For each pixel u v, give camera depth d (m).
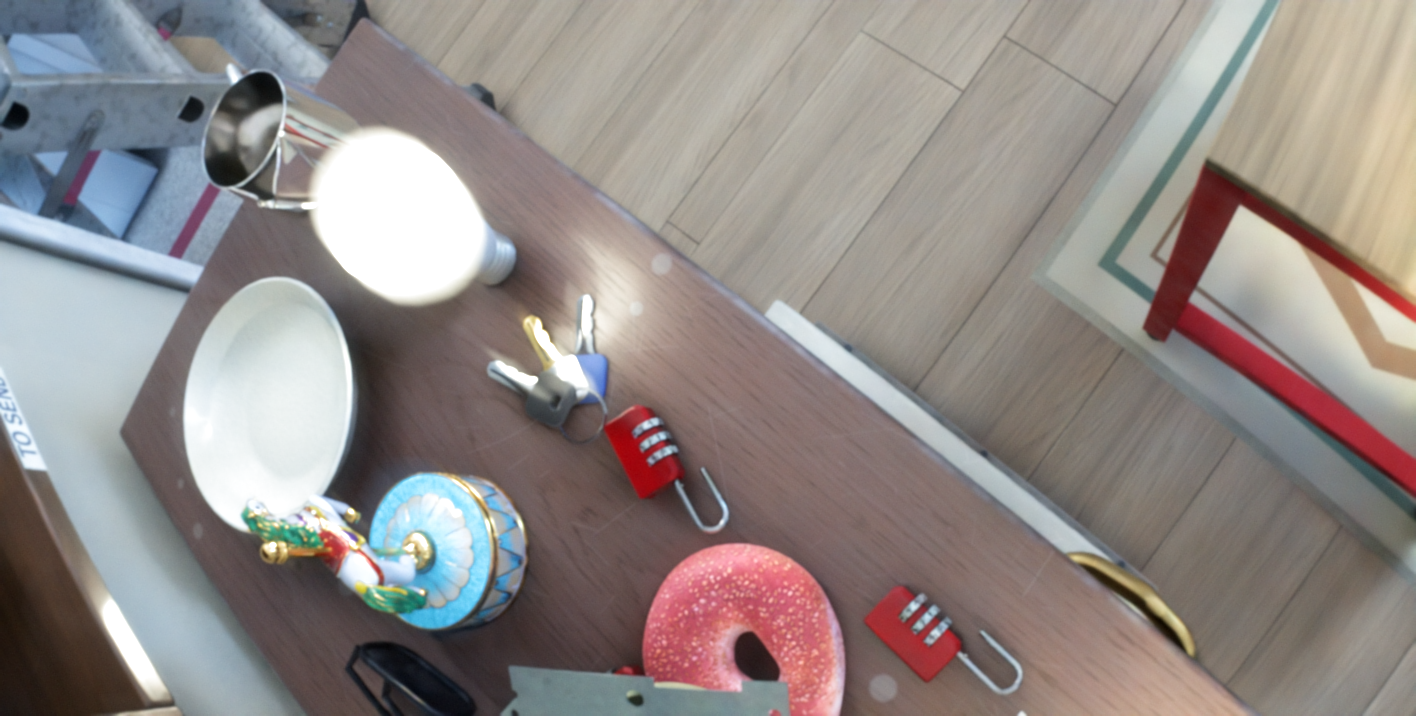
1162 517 1.063
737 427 0.424
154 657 0.455
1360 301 0.998
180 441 0.554
